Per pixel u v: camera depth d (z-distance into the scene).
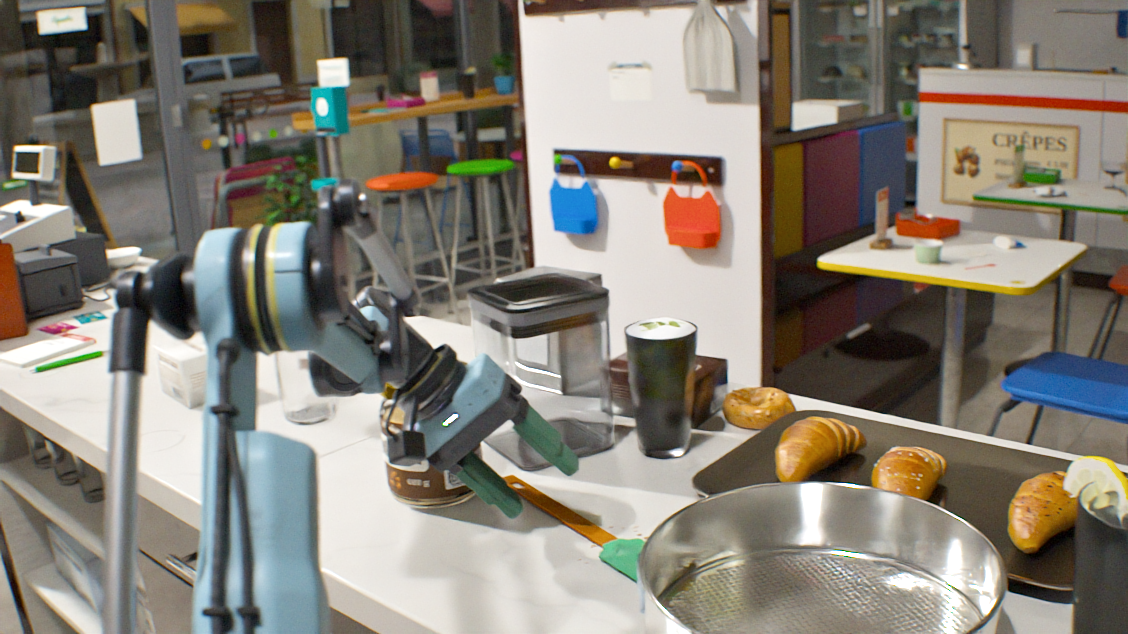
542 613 0.826
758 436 1.104
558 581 0.874
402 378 0.767
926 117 5.390
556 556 0.916
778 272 3.737
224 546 0.453
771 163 2.678
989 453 1.033
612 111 2.977
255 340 0.505
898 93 7.403
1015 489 0.970
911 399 3.737
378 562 0.921
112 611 0.422
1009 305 4.849
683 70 2.775
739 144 2.722
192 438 1.239
